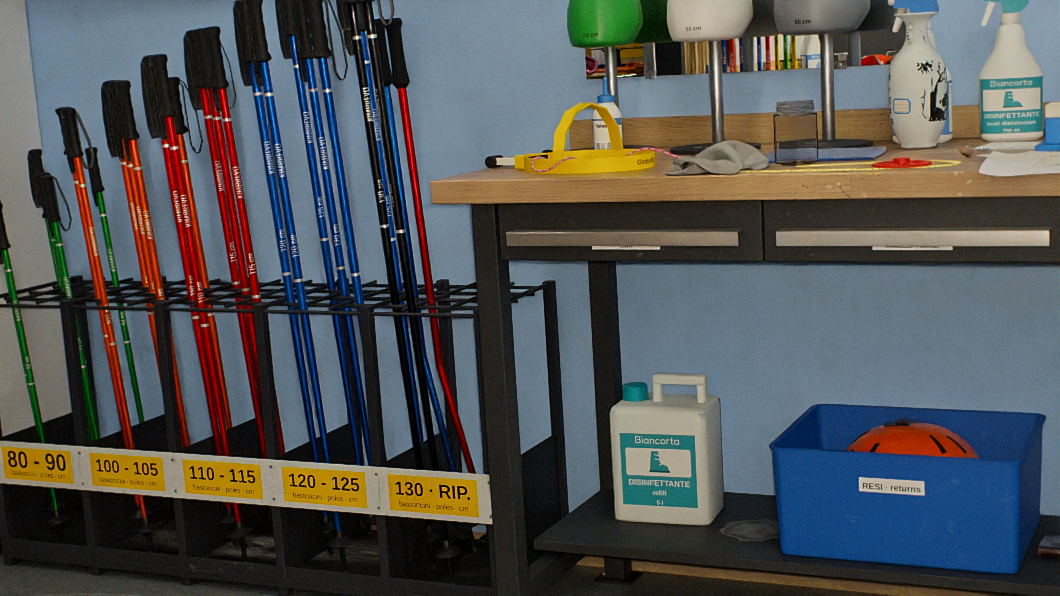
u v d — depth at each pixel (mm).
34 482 3499
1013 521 2555
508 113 3229
